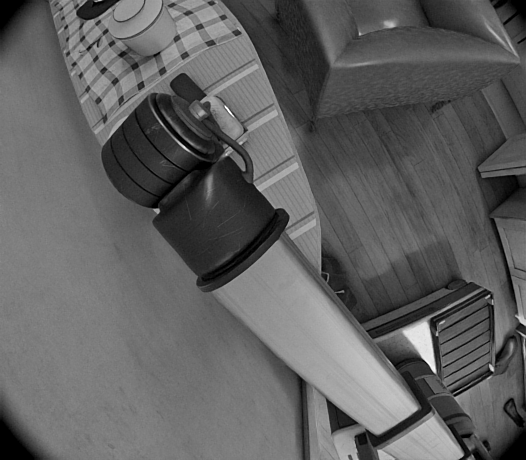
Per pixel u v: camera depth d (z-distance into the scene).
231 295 0.209
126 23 0.369
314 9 0.583
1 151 0.313
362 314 1.362
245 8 1.284
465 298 1.071
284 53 1.293
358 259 1.344
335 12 0.597
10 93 0.360
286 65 1.298
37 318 0.275
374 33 0.634
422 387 0.870
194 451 0.379
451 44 0.566
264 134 0.465
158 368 0.455
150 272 0.621
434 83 0.726
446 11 0.651
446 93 0.839
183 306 0.675
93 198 0.543
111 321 0.417
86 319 0.365
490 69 0.602
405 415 0.262
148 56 0.468
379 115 1.284
